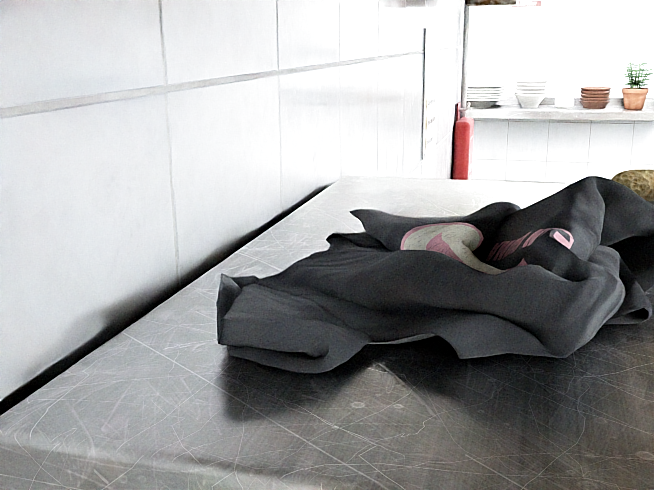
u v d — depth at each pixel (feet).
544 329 1.148
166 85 1.485
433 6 4.782
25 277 1.106
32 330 1.129
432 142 5.031
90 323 1.277
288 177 2.236
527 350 1.138
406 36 3.942
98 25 1.244
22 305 1.103
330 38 2.571
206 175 1.684
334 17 2.602
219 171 1.751
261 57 1.962
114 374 1.125
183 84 1.555
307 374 1.117
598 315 1.156
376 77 3.308
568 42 12.195
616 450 0.904
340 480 0.852
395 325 1.279
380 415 0.994
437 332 1.119
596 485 0.834
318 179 2.541
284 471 0.871
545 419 0.978
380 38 3.336
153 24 1.416
